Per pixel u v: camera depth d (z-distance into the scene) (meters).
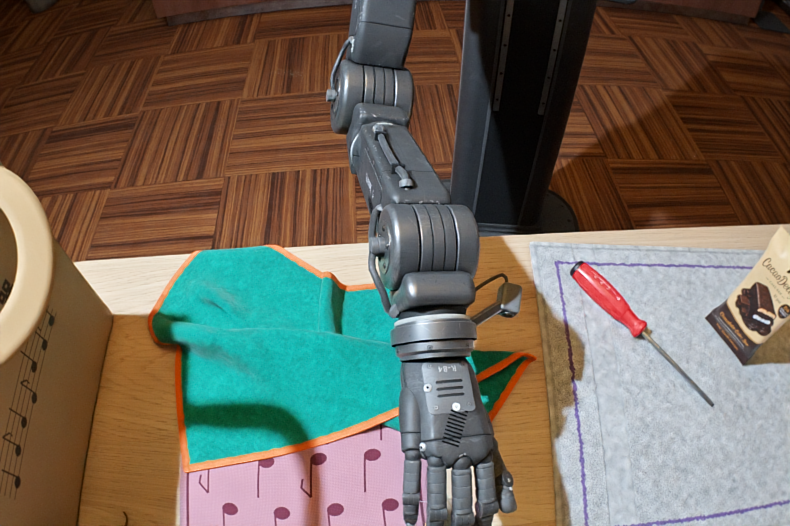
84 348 0.526
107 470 0.494
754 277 0.449
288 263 0.635
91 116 2.057
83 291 0.531
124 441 0.514
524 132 0.996
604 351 0.540
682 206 1.583
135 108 2.053
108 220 1.684
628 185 1.646
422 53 2.138
